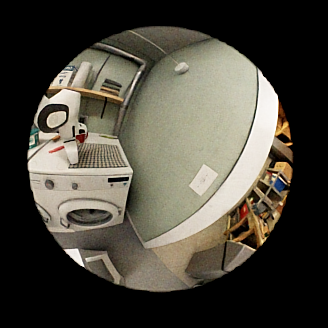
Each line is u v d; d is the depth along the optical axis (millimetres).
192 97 296
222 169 216
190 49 218
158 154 464
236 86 133
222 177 214
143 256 457
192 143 309
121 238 582
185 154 333
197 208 268
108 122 859
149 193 519
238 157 175
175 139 376
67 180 195
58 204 165
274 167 512
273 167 559
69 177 201
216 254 293
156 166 473
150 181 513
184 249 635
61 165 182
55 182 145
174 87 379
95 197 349
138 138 676
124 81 648
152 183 497
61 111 78
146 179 550
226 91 173
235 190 163
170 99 405
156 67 580
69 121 133
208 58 165
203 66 209
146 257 454
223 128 212
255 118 108
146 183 549
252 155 130
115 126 882
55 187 146
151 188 503
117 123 866
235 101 157
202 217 230
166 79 437
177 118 368
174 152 378
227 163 204
